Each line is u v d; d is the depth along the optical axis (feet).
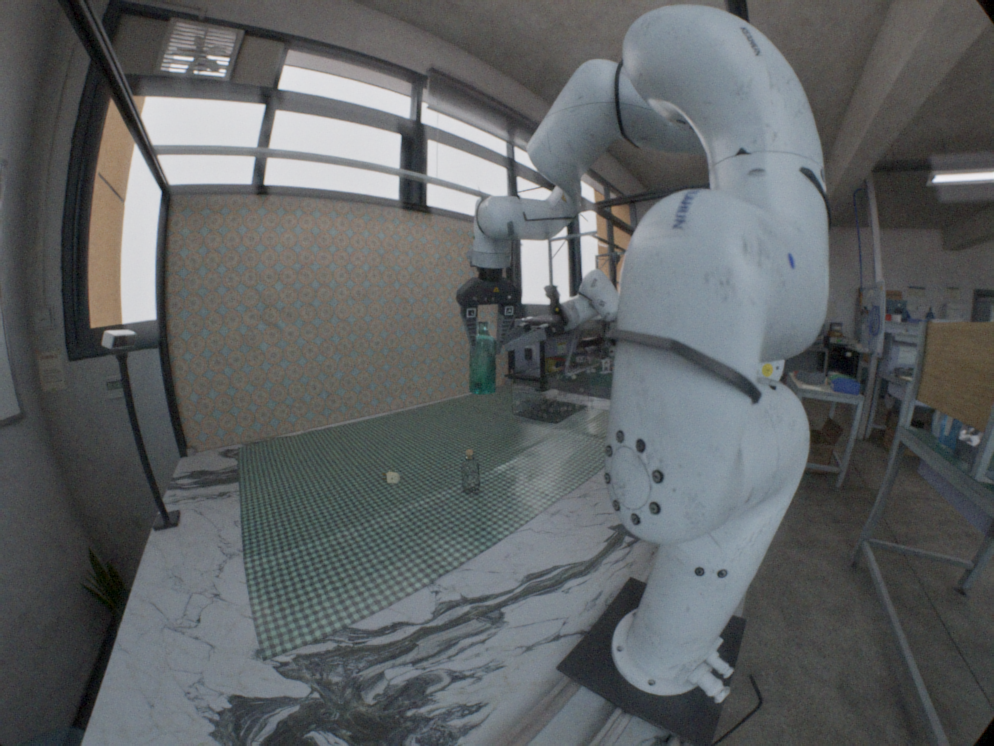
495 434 3.295
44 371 1.355
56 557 1.046
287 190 2.774
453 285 4.756
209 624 0.746
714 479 0.355
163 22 1.295
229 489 1.900
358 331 3.789
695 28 0.292
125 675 0.360
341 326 3.621
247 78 2.474
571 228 8.380
